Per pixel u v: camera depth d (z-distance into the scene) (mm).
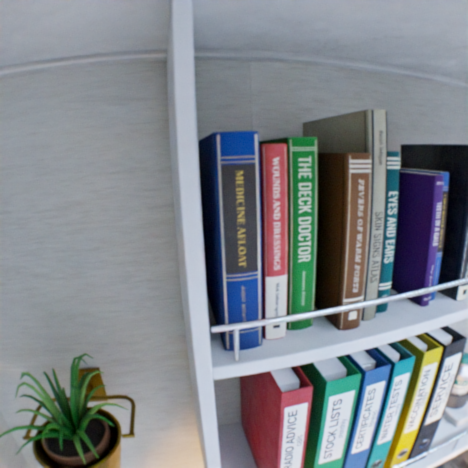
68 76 481
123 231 559
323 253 427
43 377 586
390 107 610
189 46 256
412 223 444
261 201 352
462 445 530
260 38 419
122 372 618
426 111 630
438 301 442
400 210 469
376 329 388
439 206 397
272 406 435
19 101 471
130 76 504
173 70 262
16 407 588
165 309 607
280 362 352
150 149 538
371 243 386
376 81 592
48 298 555
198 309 311
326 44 438
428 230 411
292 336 391
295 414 405
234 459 595
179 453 698
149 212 561
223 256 340
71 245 545
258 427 529
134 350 613
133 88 509
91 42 379
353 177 349
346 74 577
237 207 328
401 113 618
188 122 271
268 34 403
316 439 439
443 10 275
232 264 341
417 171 448
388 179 386
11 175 496
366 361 458
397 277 486
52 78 476
